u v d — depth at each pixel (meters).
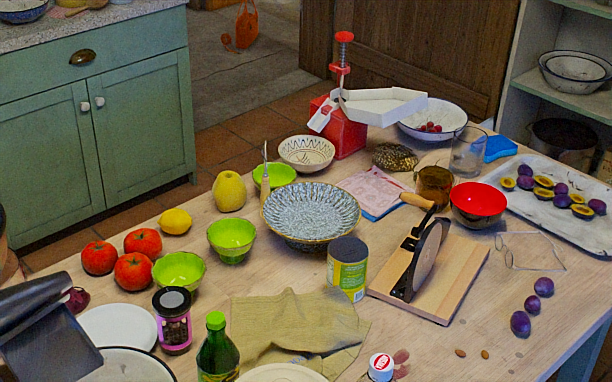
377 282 1.344
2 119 2.324
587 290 1.368
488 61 3.159
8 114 2.331
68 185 2.630
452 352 1.230
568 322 1.296
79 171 2.637
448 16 3.224
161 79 2.714
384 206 1.555
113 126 2.654
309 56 4.007
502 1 2.994
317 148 1.727
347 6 3.662
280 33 4.535
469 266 1.388
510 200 1.606
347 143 1.719
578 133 2.919
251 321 1.277
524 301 1.339
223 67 4.103
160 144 2.853
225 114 3.643
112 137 2.673
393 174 1.687
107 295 1.327
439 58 3.353
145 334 1.241
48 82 2.381
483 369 1.200
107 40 2.467
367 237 1.487
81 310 1.286
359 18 3.632
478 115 3.292
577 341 1.264
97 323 1.259
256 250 1.445
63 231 2.771
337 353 1.219
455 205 1.473
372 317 1.295
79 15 2.389
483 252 1.424
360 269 1.283
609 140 2.996
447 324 1.274
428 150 1.780
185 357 1.207
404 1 3.377
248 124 3.563
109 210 2.887
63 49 2.366
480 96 3.242
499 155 1.752
